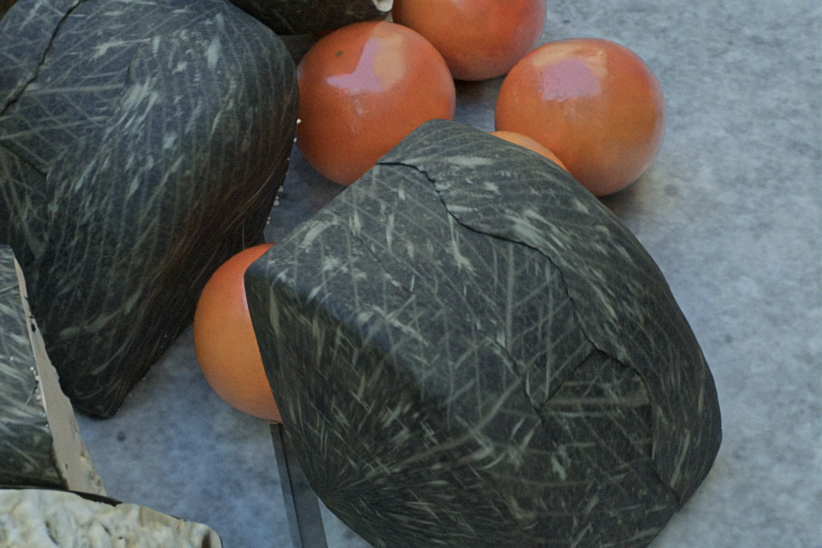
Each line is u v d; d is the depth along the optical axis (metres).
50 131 0.590
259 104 0.591
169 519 0.512
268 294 0.517
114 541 0.491
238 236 0.630
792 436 0.595
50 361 0.572
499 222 0.529
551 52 0.644
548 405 0.512
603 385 0.526
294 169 0.691
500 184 0.537
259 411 0.578
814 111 0.705
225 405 0.612
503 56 0.693
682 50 0.733
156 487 0.589
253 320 0.530
